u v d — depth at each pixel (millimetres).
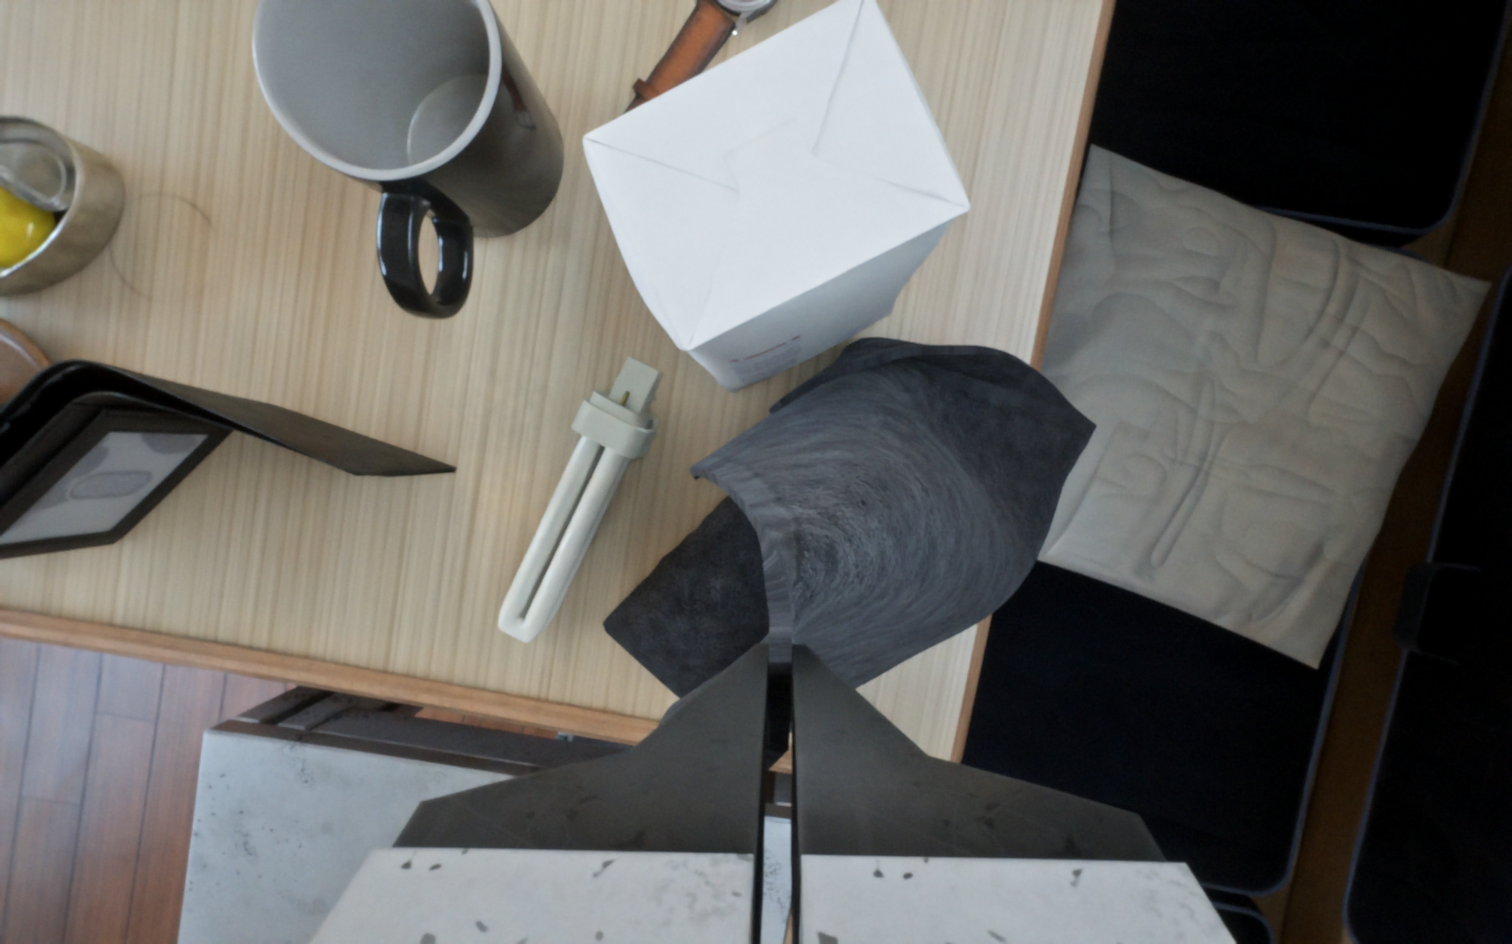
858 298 227
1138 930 60
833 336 283
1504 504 559
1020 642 659
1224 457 539
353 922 60
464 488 362
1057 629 656
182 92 351
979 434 342
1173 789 668
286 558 367
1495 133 704
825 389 290
